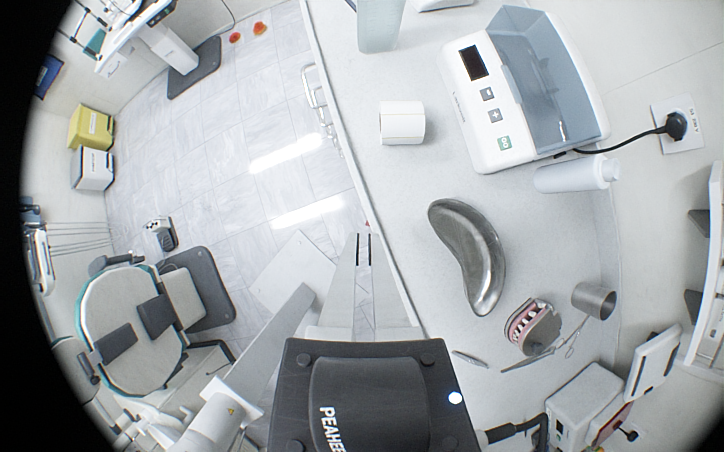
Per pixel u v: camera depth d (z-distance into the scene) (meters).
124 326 0.278
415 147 0.355
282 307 0.790
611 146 0.332
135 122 0.930
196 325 0.955
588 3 0.229
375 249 0.185
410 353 0.084
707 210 0.145
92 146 0.628
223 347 0.981
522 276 0.377
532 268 0.381
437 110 0.363
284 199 1.143
